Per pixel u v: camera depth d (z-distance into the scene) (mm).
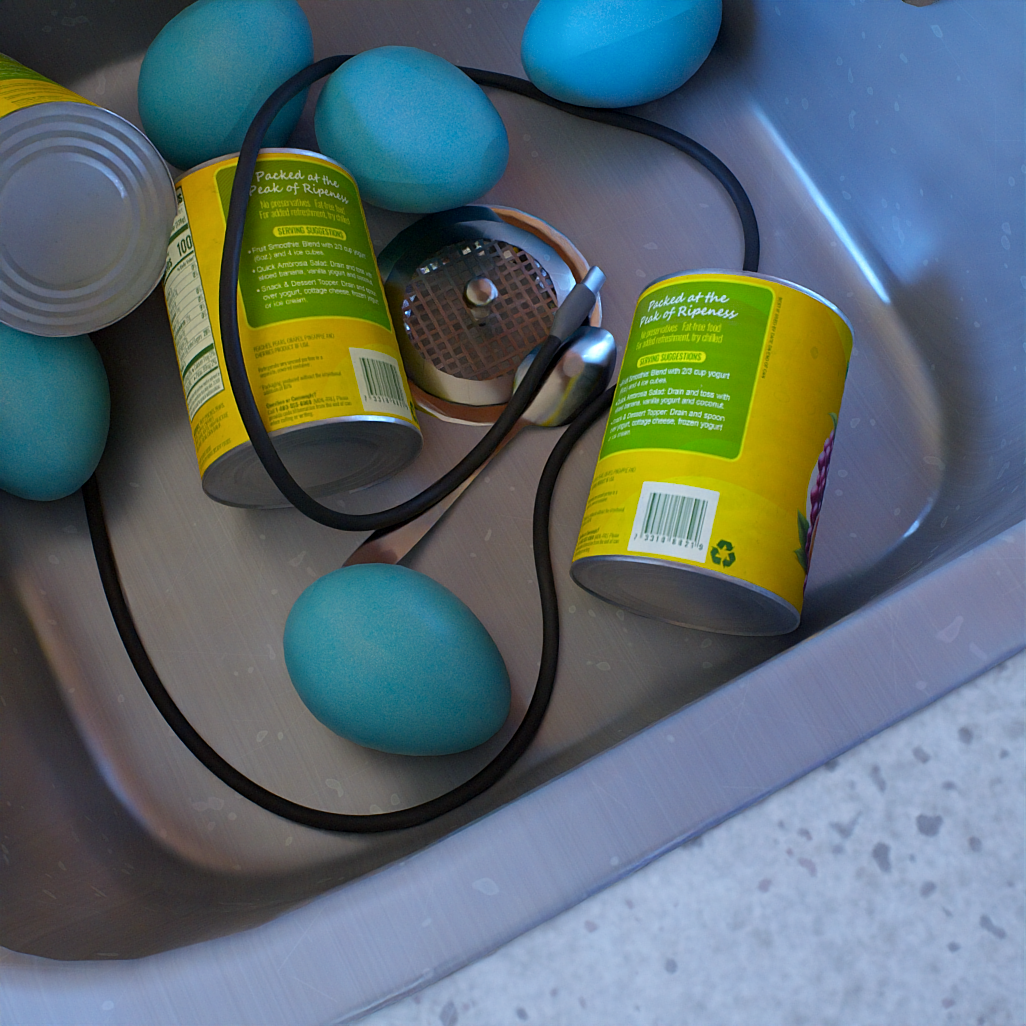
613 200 501
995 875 263
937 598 278
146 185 415
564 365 469
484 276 500
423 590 403
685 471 388
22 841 338
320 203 427
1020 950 259
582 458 470
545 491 460
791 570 391
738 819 266
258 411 390
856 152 466
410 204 466
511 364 479
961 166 414
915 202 446
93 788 419
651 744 270
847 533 458
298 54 457
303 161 429
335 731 405
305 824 425
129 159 408
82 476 436
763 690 273
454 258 502
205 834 426
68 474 430
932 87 410
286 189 422
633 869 262
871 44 429
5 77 413
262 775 435
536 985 257
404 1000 256
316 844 425
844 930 260
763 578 382
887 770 269
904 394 472
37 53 491
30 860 332
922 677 273
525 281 500
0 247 395
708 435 391
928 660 274
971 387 452
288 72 456
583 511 464
